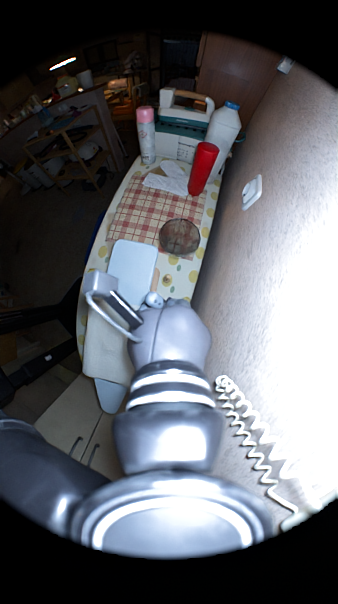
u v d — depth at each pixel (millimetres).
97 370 277
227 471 67
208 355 273
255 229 216
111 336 281
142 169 393
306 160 70
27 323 614
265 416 84
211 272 430
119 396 290
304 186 89
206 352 104
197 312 456
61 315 998
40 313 720
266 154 168
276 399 84
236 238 297
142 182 392
